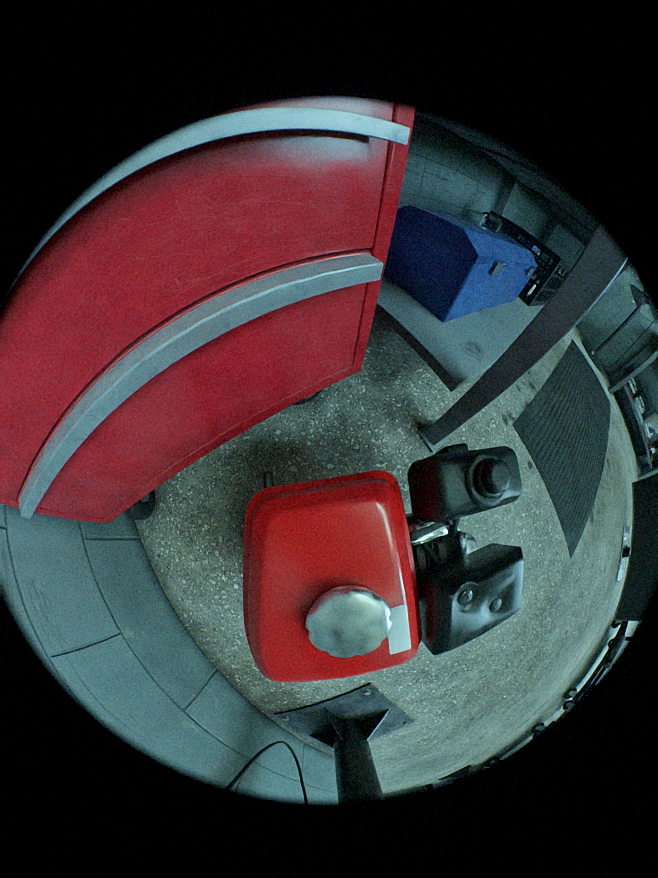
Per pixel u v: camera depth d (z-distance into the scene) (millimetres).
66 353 77
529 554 435
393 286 429
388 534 176
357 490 196
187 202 56
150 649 219
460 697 290
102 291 70
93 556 240
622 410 695
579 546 424
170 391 204
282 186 77
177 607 384
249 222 98
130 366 127
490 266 255
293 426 530
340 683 341
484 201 382
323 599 145
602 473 514
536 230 527
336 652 129
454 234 218
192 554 432
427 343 372
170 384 197
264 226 107
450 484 190
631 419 626
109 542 309
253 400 318
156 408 208
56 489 146
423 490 214
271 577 163
